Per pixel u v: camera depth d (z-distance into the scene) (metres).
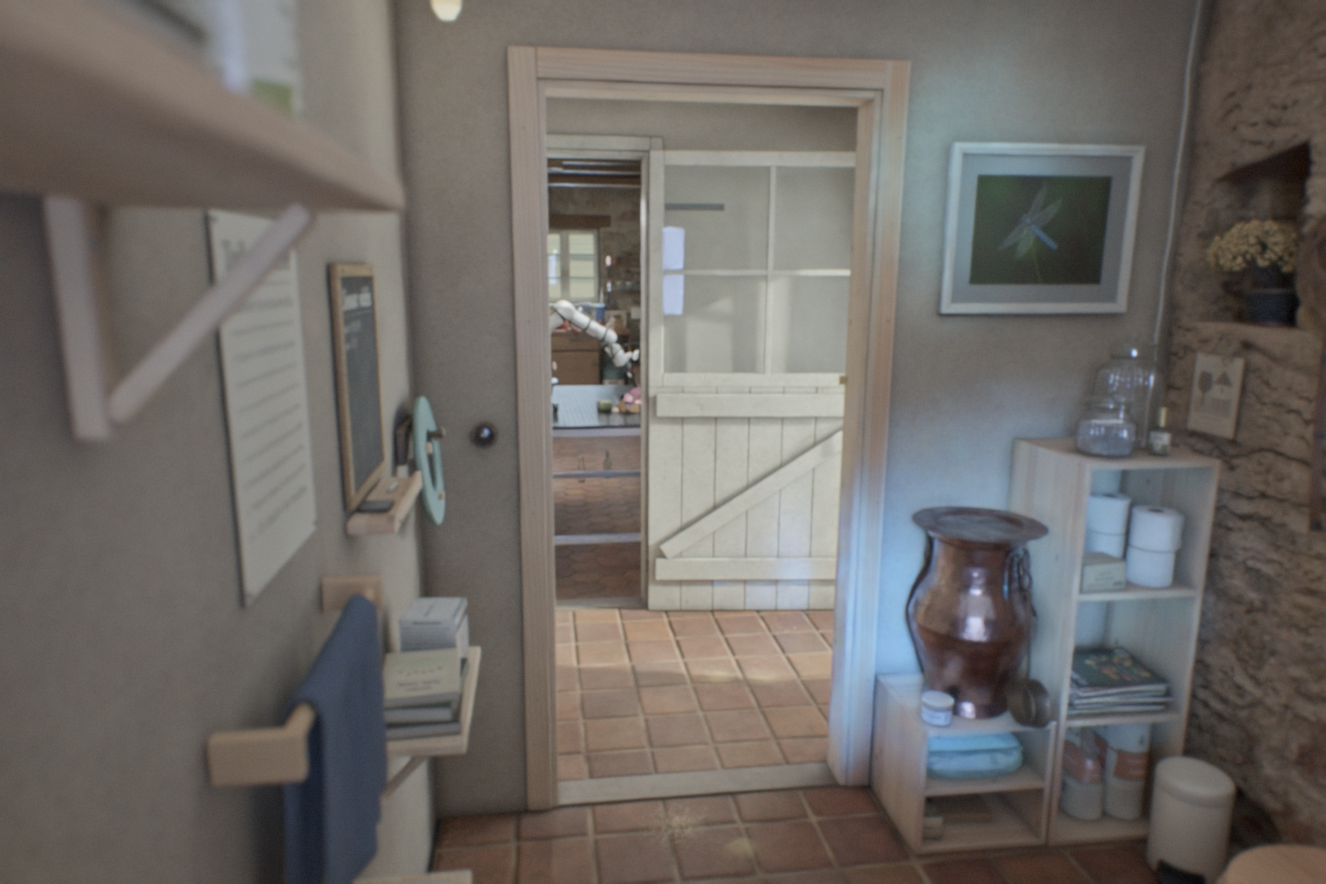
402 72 2.117
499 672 2.454
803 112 3.730
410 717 1.534
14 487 0.549
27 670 0.560
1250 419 2.221
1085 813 2.479
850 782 2.658
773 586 4.004
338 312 1.367
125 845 0.682
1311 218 2.051
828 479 3.910
